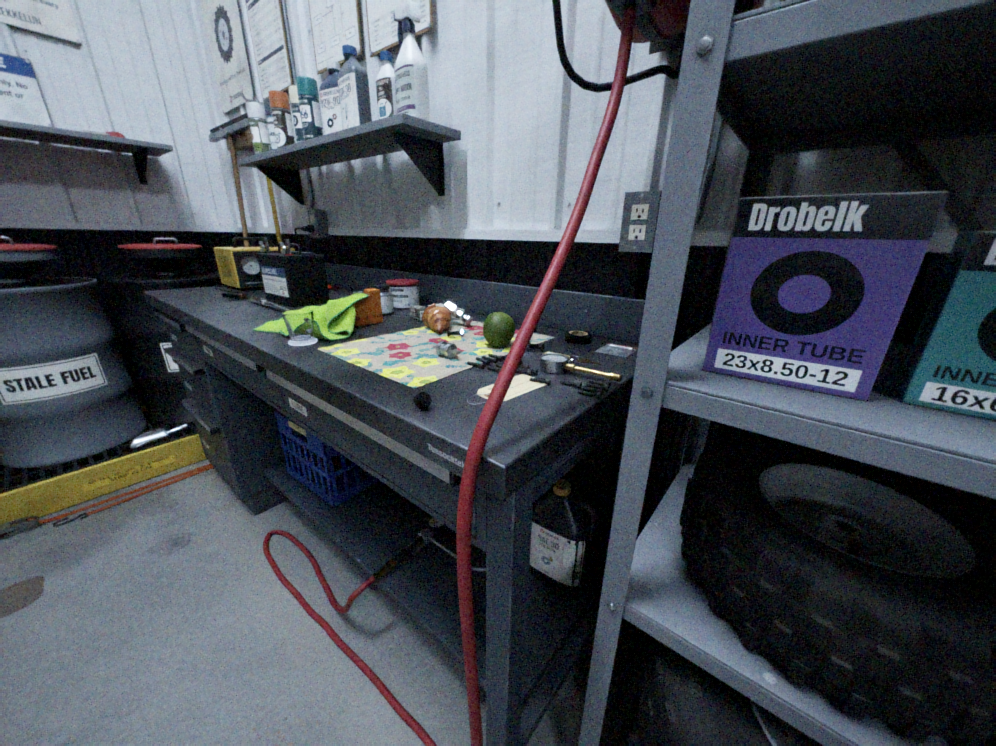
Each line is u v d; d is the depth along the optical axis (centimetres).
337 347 78.2
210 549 135.1
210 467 181.3
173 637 105.7
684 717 47.9
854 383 37.2
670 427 90.3
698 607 52.7
